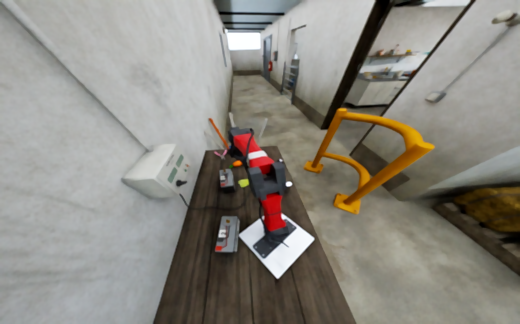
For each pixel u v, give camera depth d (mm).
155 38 621
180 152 525
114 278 325
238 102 4767
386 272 1072
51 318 223
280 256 531
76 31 311
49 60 260
